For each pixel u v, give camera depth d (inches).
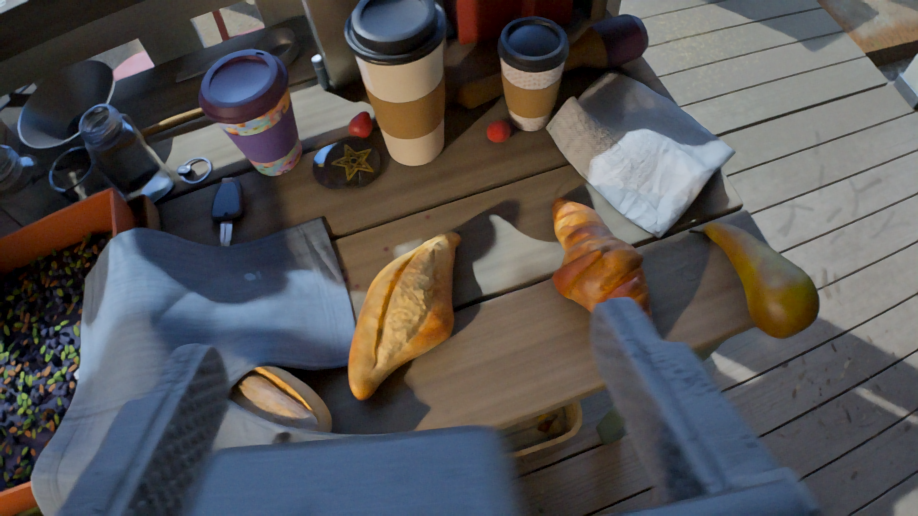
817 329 49.64
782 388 47.44
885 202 55.40
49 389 18.30
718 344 25.51
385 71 18.26
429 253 19.39
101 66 23.88
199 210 22.85
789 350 48.94
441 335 19.36
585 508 44.11
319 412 17.56
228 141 24.40
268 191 23.09
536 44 20.22
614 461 45.65
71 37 24.03
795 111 61.47
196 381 5.37
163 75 26.62
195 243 20.62
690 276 20.61
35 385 18.67
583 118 22.29
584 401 48.03
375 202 22.60
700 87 62.90
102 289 18.60
